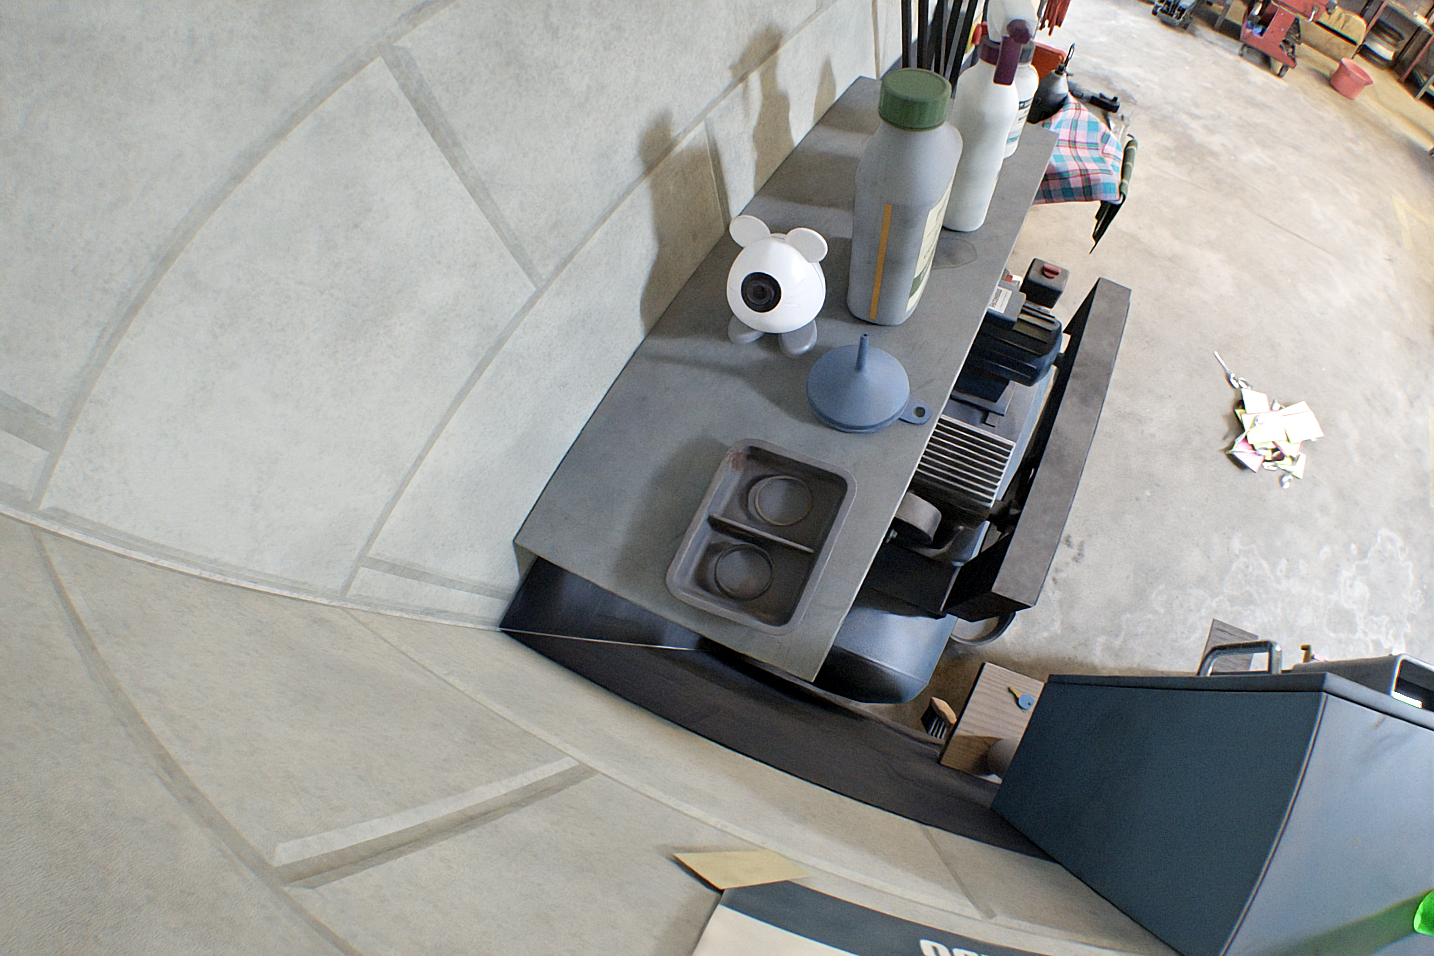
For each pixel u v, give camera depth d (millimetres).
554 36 245
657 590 433
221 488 186
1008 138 567
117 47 64
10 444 80
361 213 204
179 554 170
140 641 105
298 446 223
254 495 205
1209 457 1941
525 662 401
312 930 65
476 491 377
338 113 166
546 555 440
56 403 97
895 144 330
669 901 156
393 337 256
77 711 60
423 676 252
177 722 90
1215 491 1895
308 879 79
